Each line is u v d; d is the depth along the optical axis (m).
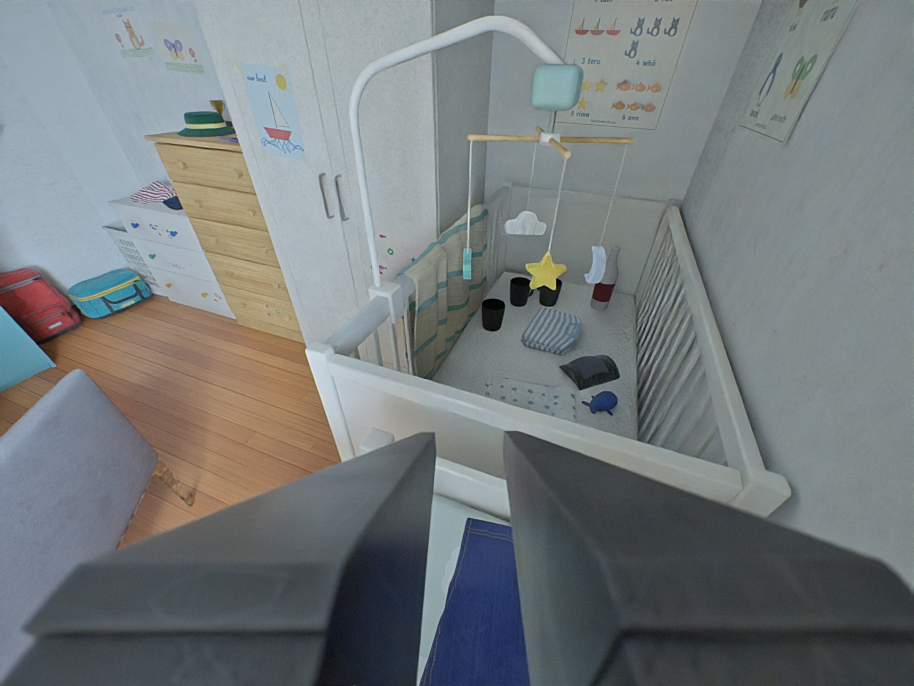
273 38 1.133
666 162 1.413
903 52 0.460
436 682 0.328
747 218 0.800
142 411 1.793
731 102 1.143
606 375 1.188
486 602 0.392
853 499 0.370
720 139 1.160
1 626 0.713
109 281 2.418
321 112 1.210
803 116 0.669
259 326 2.334
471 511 0.507
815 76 0.657
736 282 0.772
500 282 1.749
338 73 1.121
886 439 0.351
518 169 1.627
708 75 1.232
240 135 1.382
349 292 1.662
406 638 0.063
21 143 2.070
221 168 1.676
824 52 0.648
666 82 1.279
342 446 0.801
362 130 1.199
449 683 0.329
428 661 0.343
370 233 0.743
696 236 1.152
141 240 2.289
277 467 1.555
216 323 2.411
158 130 2.275
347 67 1.101
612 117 1.392
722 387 0.609
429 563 0.429
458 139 1.297
